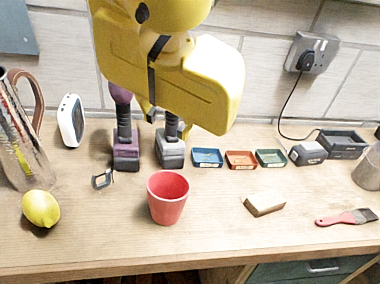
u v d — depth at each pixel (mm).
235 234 623
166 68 261
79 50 677
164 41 258
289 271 818
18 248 523
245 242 613
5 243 526
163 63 258
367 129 1036
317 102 919
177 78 277
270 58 772
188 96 288
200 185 707
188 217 634
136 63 287
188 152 786
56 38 648
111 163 710
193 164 756
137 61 284
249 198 659
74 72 716
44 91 742
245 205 677
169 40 262
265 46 743
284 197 726
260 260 625
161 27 216
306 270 836
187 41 270
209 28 687
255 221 657
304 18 702
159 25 215
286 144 888
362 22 734
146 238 580
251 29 703
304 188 762
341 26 733
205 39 258
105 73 319
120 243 563
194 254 573
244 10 665
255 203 651
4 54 657
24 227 554
